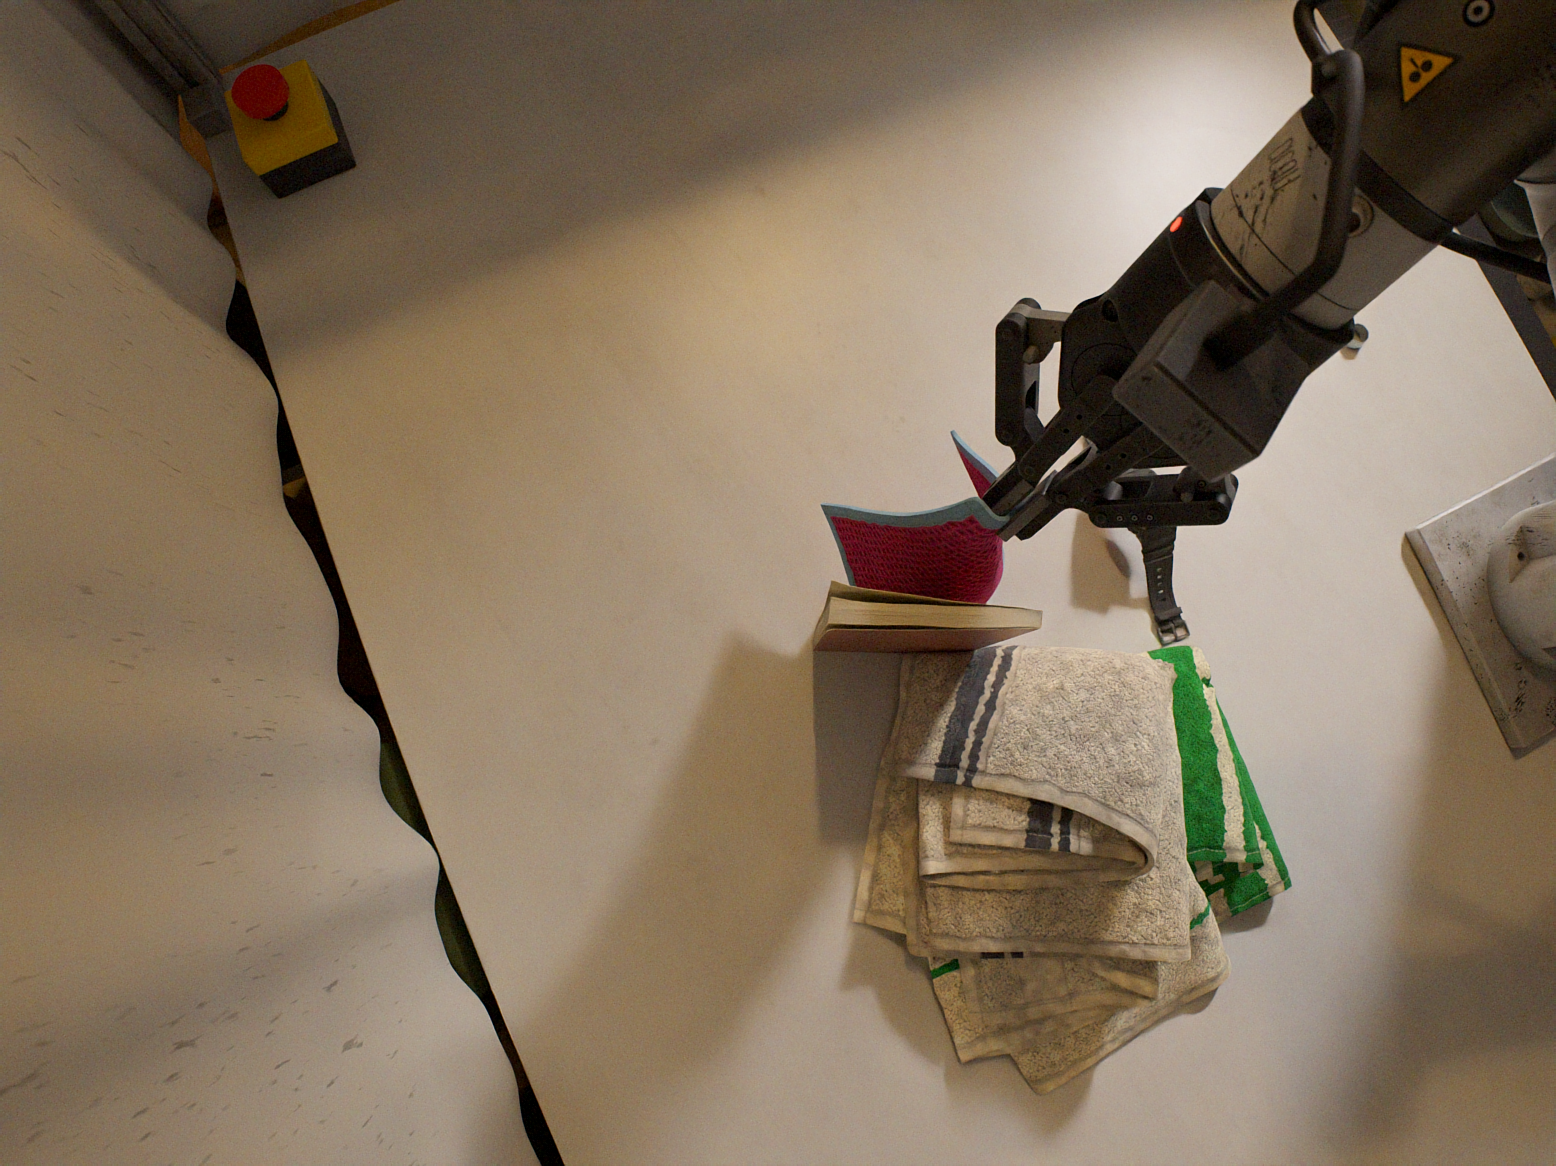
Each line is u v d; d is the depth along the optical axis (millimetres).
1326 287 268
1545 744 609
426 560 620
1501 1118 561
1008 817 527
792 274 662
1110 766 516
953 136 686
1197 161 687
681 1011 570
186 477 499
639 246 664
